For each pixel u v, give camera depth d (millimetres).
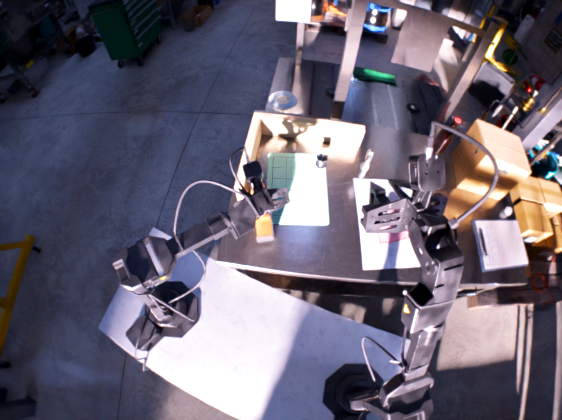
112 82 2578
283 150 1073
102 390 1204
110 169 1989
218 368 763
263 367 771
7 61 1990
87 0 3666
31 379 1143
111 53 2461
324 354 793
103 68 2755
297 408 704
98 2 1879
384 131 1140
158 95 2409
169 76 2558
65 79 2730
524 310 1448
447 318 1479
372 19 2720
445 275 289
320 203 964
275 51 2756
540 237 1148
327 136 1067
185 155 2048
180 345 792
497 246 881
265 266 858
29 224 1722
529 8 3672
